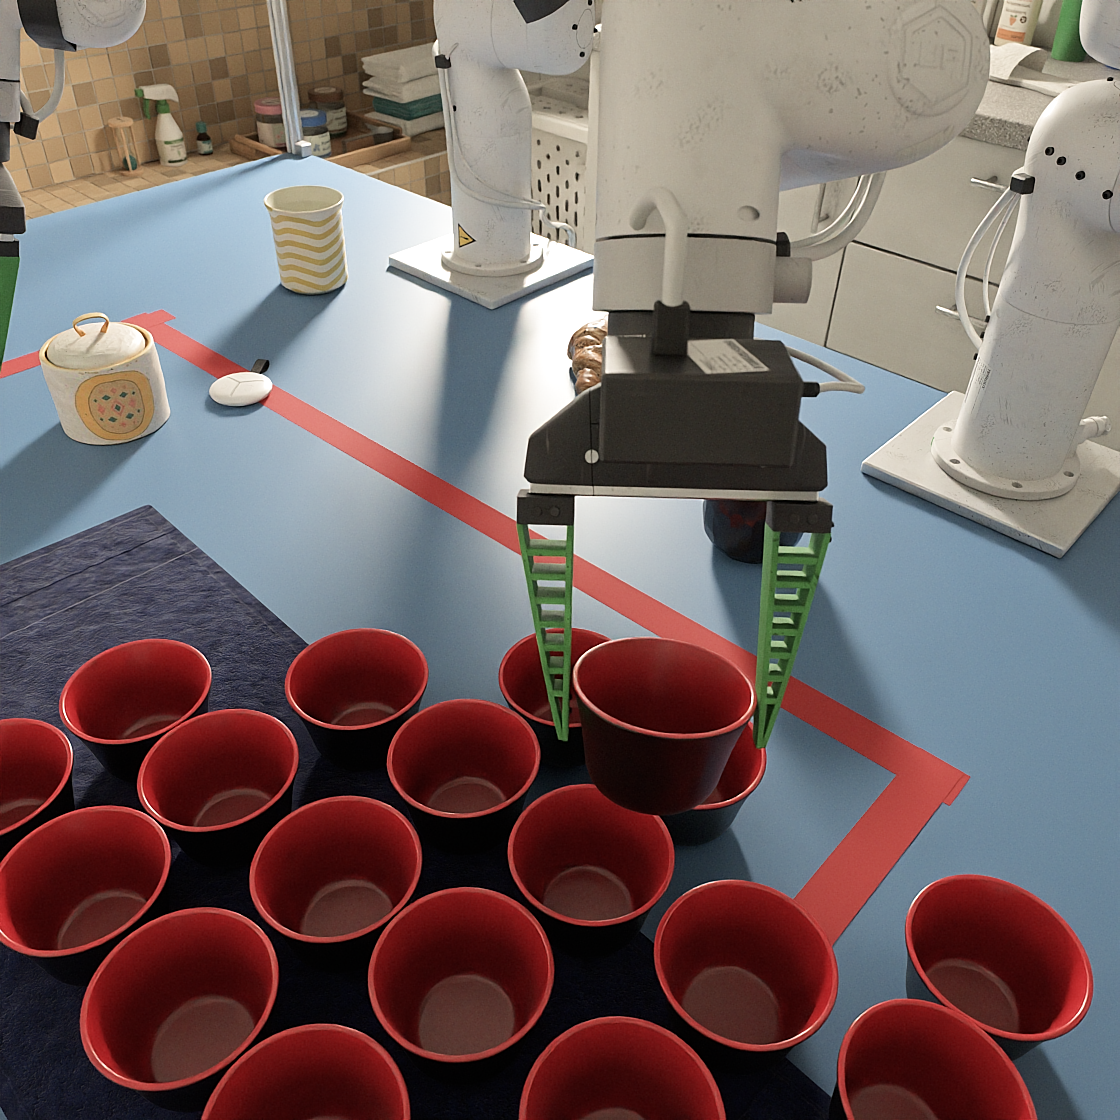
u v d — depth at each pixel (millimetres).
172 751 576
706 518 801
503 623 746
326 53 2697
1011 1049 469
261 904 492
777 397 331
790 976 506
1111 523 860
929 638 743
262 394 983
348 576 784
